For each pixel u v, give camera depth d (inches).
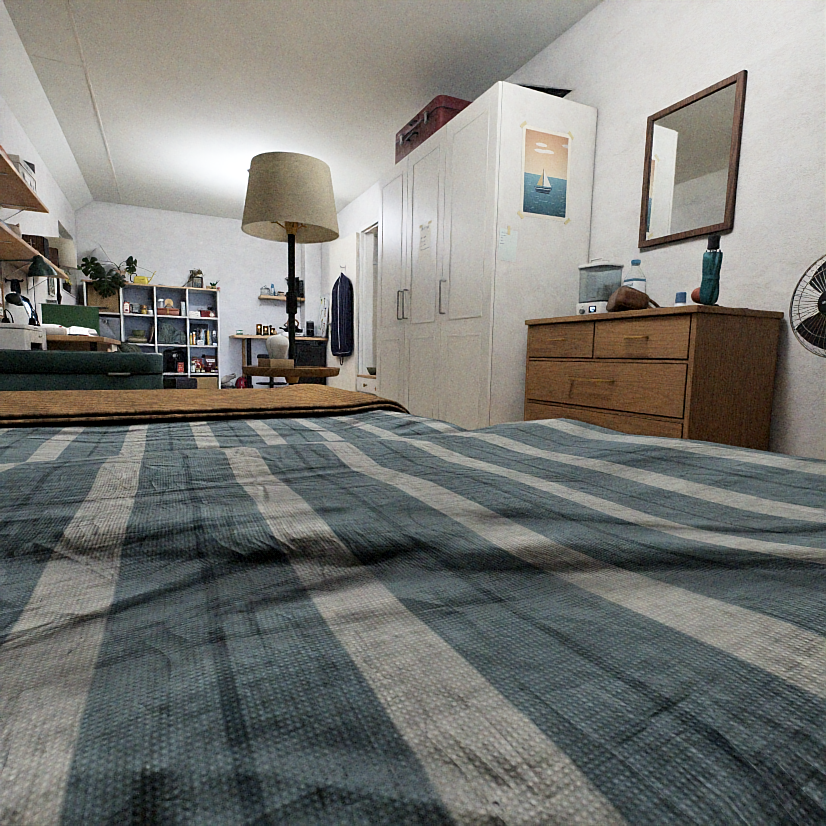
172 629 5.26
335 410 35.89
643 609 5.52
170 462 13.38
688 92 88.46
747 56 79.73
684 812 3.11
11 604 5.98
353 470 13.45
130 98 149.04
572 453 15.96
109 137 176.56
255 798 3.21
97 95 147.95
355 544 7.70
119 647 4.98
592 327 84.11
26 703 4.22
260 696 4.11
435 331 120.48
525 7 106.82
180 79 137.90
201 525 8.24
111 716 4.00
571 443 17.60
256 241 283.82
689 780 3.31
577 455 15.61
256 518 8.69
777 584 5.90
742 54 80.39
